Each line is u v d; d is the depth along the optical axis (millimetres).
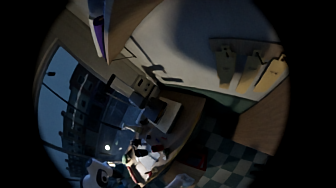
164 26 194
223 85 241
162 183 578
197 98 602
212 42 148
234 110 409
